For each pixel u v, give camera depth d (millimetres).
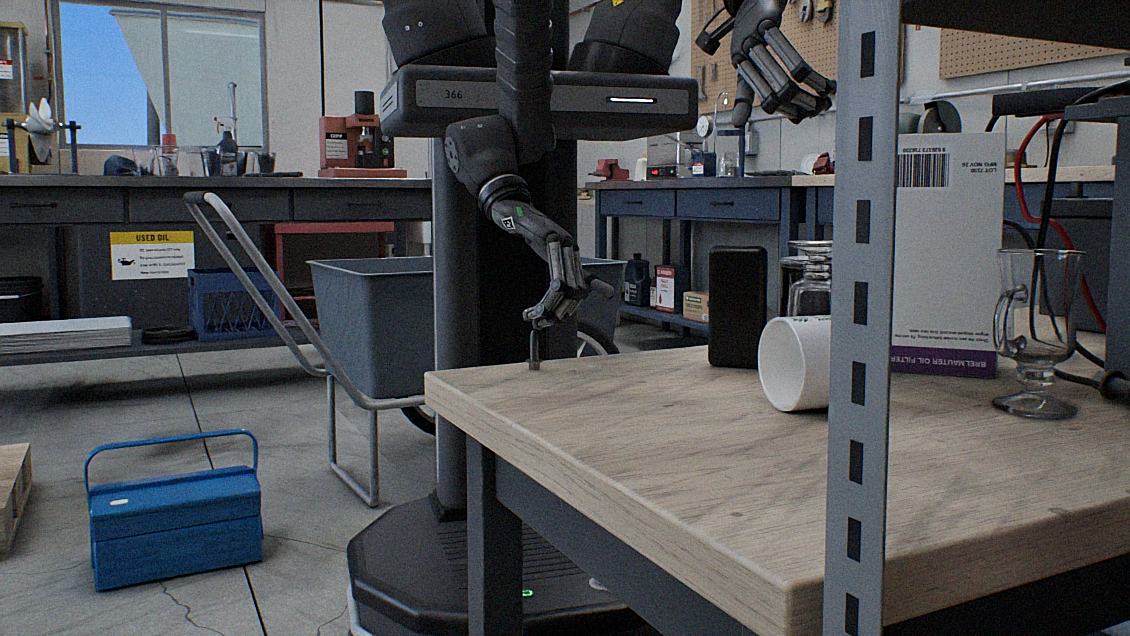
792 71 827
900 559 499
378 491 2337
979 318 981
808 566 485
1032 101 1026
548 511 851
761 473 649
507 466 941
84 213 3294
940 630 593
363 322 2259
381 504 2378
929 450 706
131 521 1861
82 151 5277
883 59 397
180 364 4372
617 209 4710
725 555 511
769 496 599
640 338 5158
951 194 981
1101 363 1002
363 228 5512
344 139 4171
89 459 1898
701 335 5199
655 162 4831
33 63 5131
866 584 419
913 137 991
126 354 3443
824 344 802
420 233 5756
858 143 412
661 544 573
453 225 1524
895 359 1017
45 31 5145
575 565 1364
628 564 715
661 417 813
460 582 1307
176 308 5006
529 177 1555
